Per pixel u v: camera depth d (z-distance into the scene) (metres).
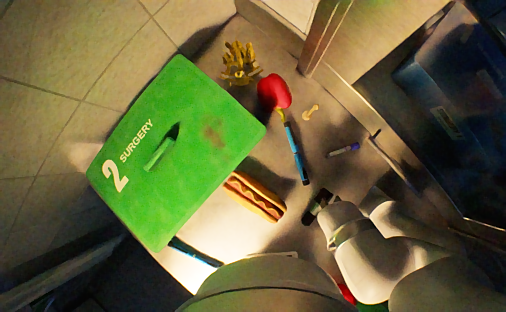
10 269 0.422
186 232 0.533
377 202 0.453
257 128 0.410
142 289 1.461
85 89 0.334
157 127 0.422
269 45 0.527
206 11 0.442
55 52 0.236
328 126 0.517
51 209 0.463
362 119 0.484
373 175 0.509
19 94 0.224
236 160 0.412
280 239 0.520
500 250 0.309
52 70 0.250
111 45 0.315
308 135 0.519
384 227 0.396
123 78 0.399
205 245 0.530
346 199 0.512
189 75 0.419
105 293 1.481
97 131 0.444
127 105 0.474
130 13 0.296
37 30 0.192
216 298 0.054
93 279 1.435
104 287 1.482
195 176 0.416
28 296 0.470
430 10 0.160
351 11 0.247
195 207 0.415
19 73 0.206
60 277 0.622
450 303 0.131
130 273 1.468
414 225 0.328
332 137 0.516
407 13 0.185
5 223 0.330
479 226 0.351
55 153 0.366
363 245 0.259
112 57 0.336
